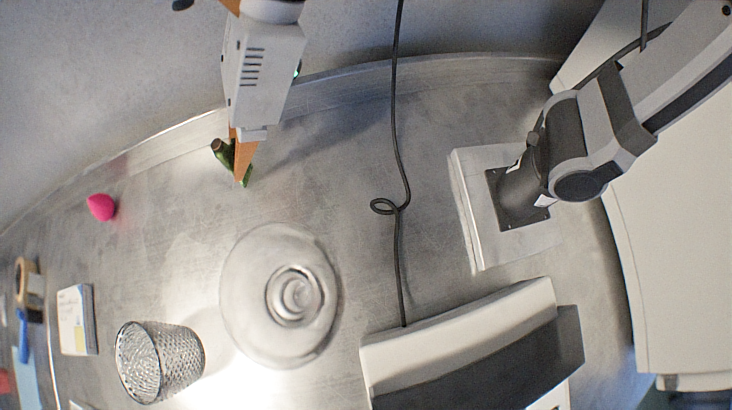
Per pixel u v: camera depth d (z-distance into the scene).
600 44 0.233
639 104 0.098
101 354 0.216
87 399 0.178
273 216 0.305
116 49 0.193
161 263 0.277
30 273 0.188
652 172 0.191
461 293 0.277
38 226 0.268
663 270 0.173
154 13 0.189
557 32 0.366
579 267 0.284
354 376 0.246
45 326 0.199
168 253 0.283
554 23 0.344
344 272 0.285
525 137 0.355
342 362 0.251
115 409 0.188
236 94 0.163
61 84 0.164
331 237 0.298
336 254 0.292
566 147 0.170
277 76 0.170
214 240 0.292
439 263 0.290
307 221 0.304
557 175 0.174
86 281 0.253
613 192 0.273
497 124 0.360
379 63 0.314
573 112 0.172
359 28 0.318
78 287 0.225
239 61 0.145
